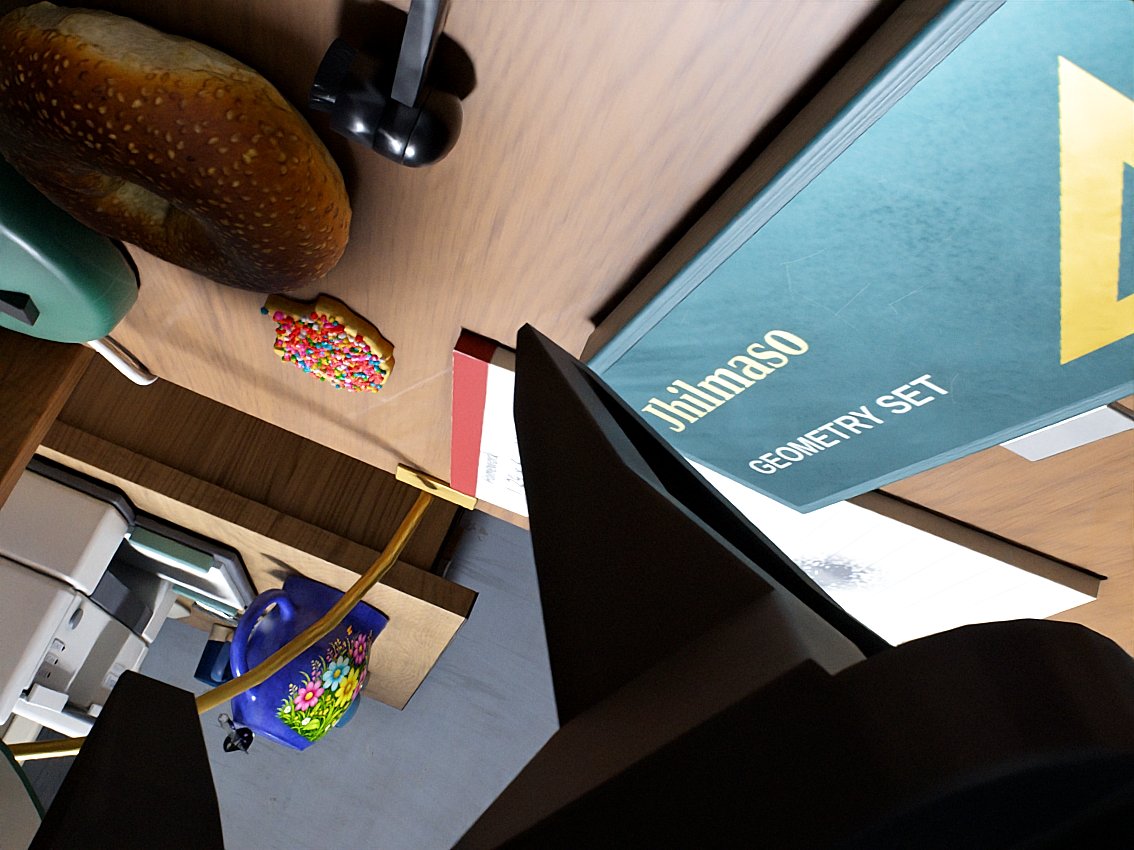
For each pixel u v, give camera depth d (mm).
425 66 207
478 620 1825
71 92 239
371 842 1690
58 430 784
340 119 219
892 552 356
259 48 243
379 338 365
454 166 257
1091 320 187
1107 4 131
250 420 822
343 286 342
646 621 65
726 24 187
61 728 1056
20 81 244
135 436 803
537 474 89
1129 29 133
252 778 1687
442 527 823
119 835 129
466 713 1775
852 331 218
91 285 371
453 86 230
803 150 176
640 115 216
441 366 372
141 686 143
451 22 212
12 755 370
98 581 849
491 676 1800
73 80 238
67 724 1057
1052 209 167
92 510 807
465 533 1867
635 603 67
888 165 171
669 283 228
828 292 208
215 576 922
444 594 798
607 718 55
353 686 880
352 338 360
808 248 198
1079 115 148
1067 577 332
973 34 143
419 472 495
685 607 63
